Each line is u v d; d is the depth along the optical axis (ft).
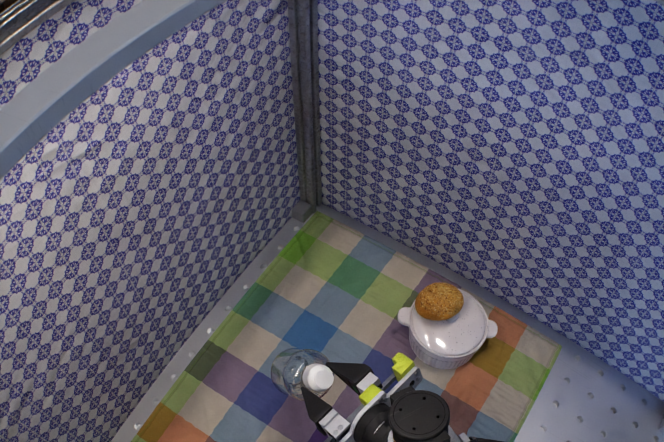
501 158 2.405
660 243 2.214
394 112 2.520
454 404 3.090
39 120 0.680
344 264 3.384
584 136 2.007
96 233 2.003
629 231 2.286
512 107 2.104
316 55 2.391
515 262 2.983
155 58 1.665
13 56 1.110
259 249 3.377
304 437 3.008
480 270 3.228
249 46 2.073
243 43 2.025
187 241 2.636
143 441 2.976
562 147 2.133
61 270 1.930
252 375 3.123
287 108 2.676
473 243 3.060
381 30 2.084
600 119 1.879
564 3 1.491
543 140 2.164
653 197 2.033
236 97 2.254
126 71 1.588
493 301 3.325
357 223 3.499
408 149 2.703
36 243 1.721
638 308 2.656
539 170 2.329
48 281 1.893
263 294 3.302
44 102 0.679
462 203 2.832
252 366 3.142
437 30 1.938
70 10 1.169
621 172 2.041
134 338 2.681
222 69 2.036
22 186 1.502
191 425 3.012
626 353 3.011
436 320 2.919
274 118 2.635
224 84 2.118
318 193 3.414
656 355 2.848
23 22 0.992
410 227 3.264
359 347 3.194
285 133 2.821
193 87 1.963
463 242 3.103
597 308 2.869
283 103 2.613
